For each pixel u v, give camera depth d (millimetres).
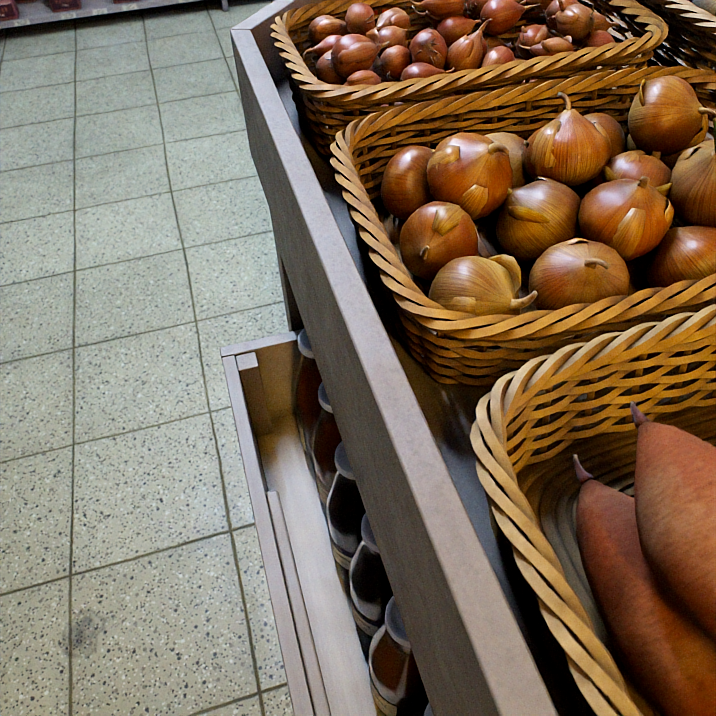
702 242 433
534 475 389
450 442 410
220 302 1653
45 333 1600
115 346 1562
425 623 359
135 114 2327
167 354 1539
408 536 347
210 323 1604
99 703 1037
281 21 643
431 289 426
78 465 1339
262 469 962
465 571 283
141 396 1456
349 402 450
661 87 490
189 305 1649
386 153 556
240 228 1857
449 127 561
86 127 2276
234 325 1596
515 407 337
